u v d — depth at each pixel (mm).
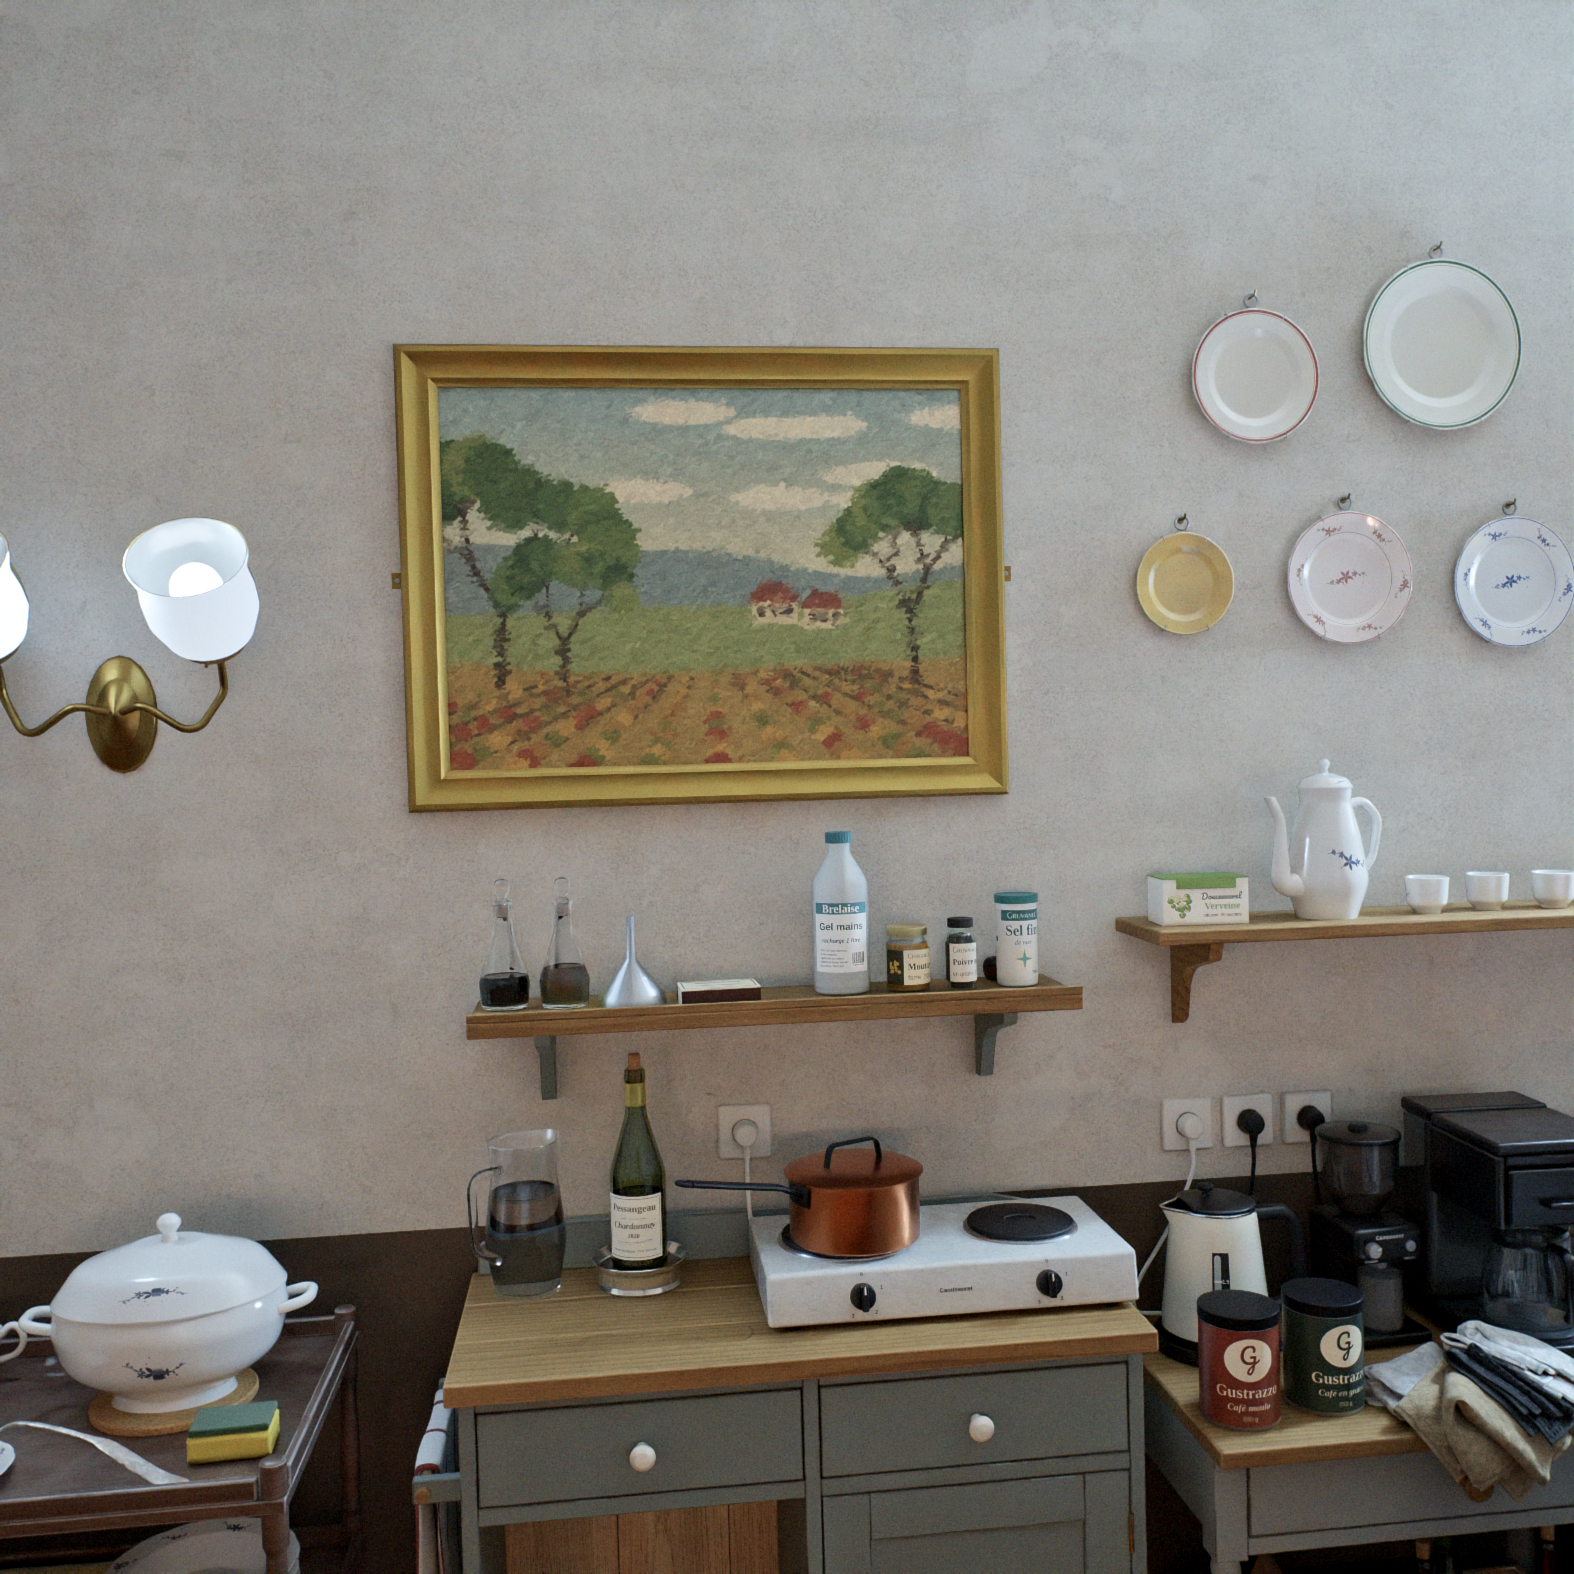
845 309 2233
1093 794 2299
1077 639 2290
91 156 2093
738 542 2212
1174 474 2303
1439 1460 1923
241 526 2130
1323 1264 2234
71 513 2101
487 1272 2156
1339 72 2322
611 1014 2007
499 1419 1805
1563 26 2367
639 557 2194
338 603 2150
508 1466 1808
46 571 2099
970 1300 1942
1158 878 2195
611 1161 2219
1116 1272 1970
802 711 2230
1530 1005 2399
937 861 2270
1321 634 2319
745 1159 2215
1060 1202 2187
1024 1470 1890
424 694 2151
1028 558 2277
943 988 2169
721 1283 2099
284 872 2149
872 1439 1865
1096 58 2272
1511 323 2343
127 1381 1770
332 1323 2078
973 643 2252
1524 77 2360
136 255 2104
